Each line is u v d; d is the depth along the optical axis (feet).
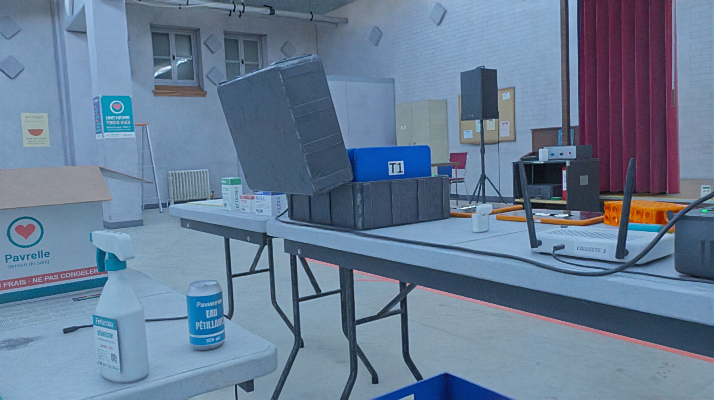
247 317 10.733
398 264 4.076
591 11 17.684
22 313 4.457
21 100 32.143
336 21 39.593
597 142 18.129
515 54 28.600
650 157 16.398
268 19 41.054
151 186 36.624
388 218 4.642
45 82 32.814
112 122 26.057
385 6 36.551
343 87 34.189
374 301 11.455
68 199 4.614
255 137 4.766
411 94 35.258
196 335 3.372
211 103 38.777
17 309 4.590
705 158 21.806
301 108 4.125
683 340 2.488
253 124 4.707
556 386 7.054
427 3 33.401
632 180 2.686
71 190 4.712
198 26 38.018
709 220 2.416
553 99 27.039
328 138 4.265
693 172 22.205
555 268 2.847
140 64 35.904
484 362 7.948
